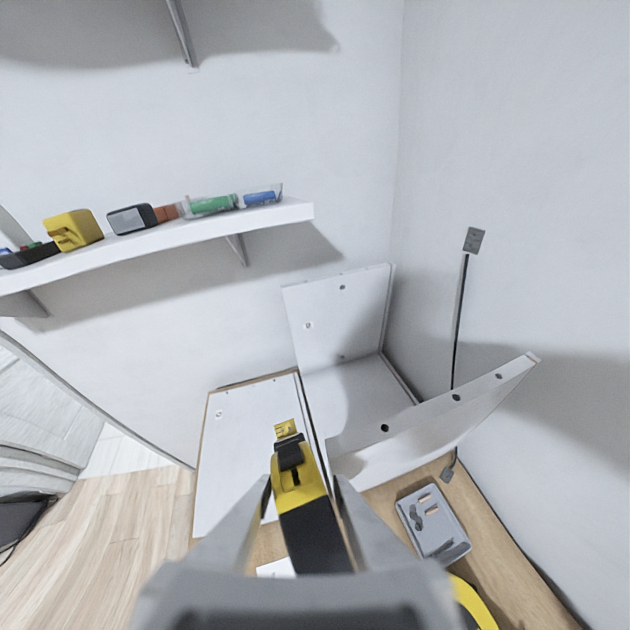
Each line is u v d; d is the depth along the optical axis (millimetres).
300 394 568
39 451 824
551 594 219
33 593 648
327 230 462
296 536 99
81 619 587
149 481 988
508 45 165
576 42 134
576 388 181
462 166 269
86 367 491
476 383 196
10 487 735
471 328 332
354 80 304
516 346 255
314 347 565
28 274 155
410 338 528
